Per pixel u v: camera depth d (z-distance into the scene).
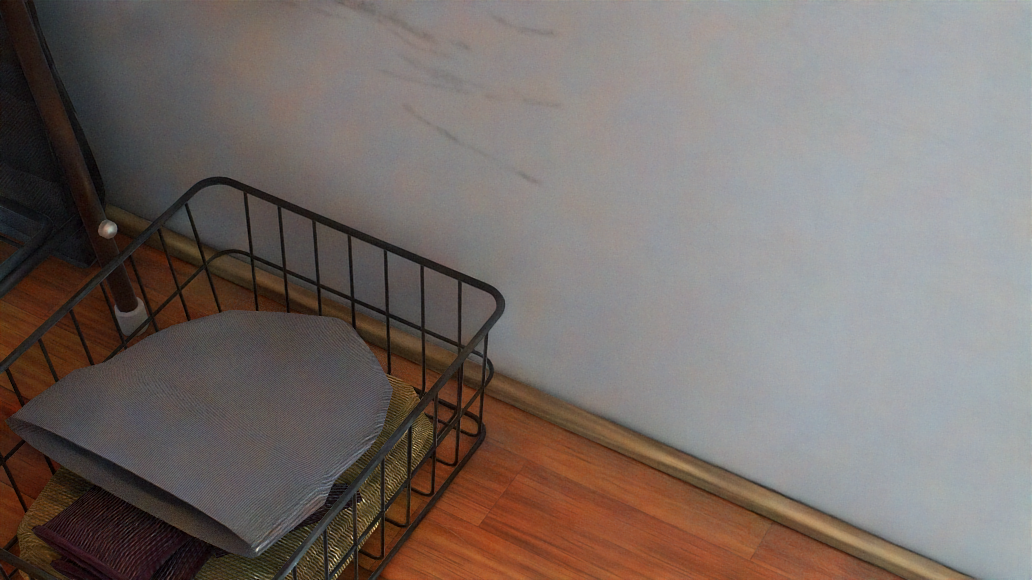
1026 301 0.878
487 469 1.137
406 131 1.063
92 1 1.155
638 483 1.125
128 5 1.136
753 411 1.057
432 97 1.028
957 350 0.928
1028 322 0.887
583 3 0.910
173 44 1.137
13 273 1.118
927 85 0.823
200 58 1.131
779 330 0.995
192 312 1.252
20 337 1.238
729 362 1.039
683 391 1.082
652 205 0.984
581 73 0.945
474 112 1.016
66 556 1.001
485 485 1.128
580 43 0.931
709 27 0.873
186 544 1.014
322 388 1.061
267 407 1.041
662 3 0.880
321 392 1.058
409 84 1.032
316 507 0.984
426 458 1.062
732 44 0.872
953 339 0.924
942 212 0.870
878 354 0.963
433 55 1.003
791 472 1.077
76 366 1.216
